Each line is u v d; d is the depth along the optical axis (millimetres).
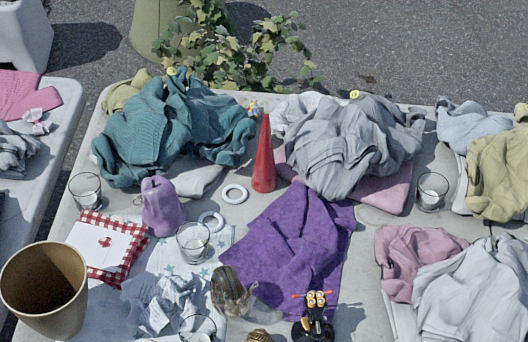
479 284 1175
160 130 1410
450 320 1178
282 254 1337
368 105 1473
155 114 1409
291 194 1446
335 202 1449
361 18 2912
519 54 2785
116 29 2815
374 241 1355
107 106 1563
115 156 1462
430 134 1599
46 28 2690
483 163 1375
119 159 1461
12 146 1439
